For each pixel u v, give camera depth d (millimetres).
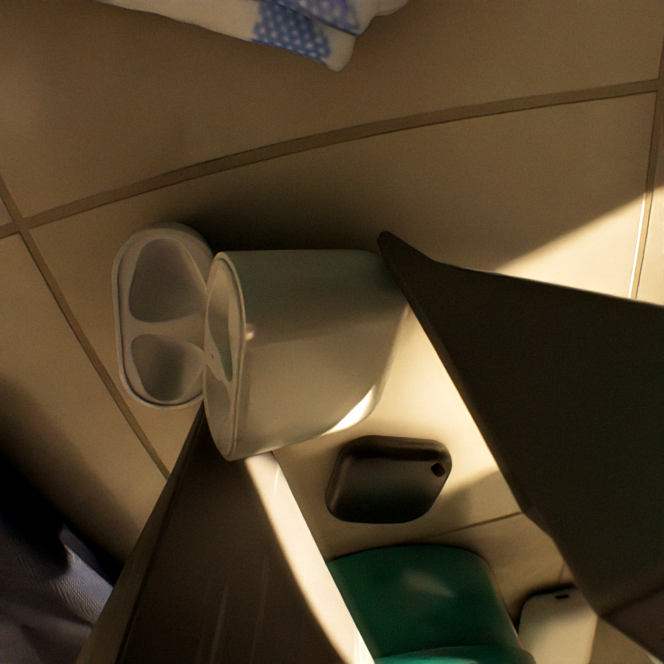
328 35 61
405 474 124
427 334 52
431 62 76
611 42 76
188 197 85
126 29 67
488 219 94
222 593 69
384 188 89
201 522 76
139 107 75
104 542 143
